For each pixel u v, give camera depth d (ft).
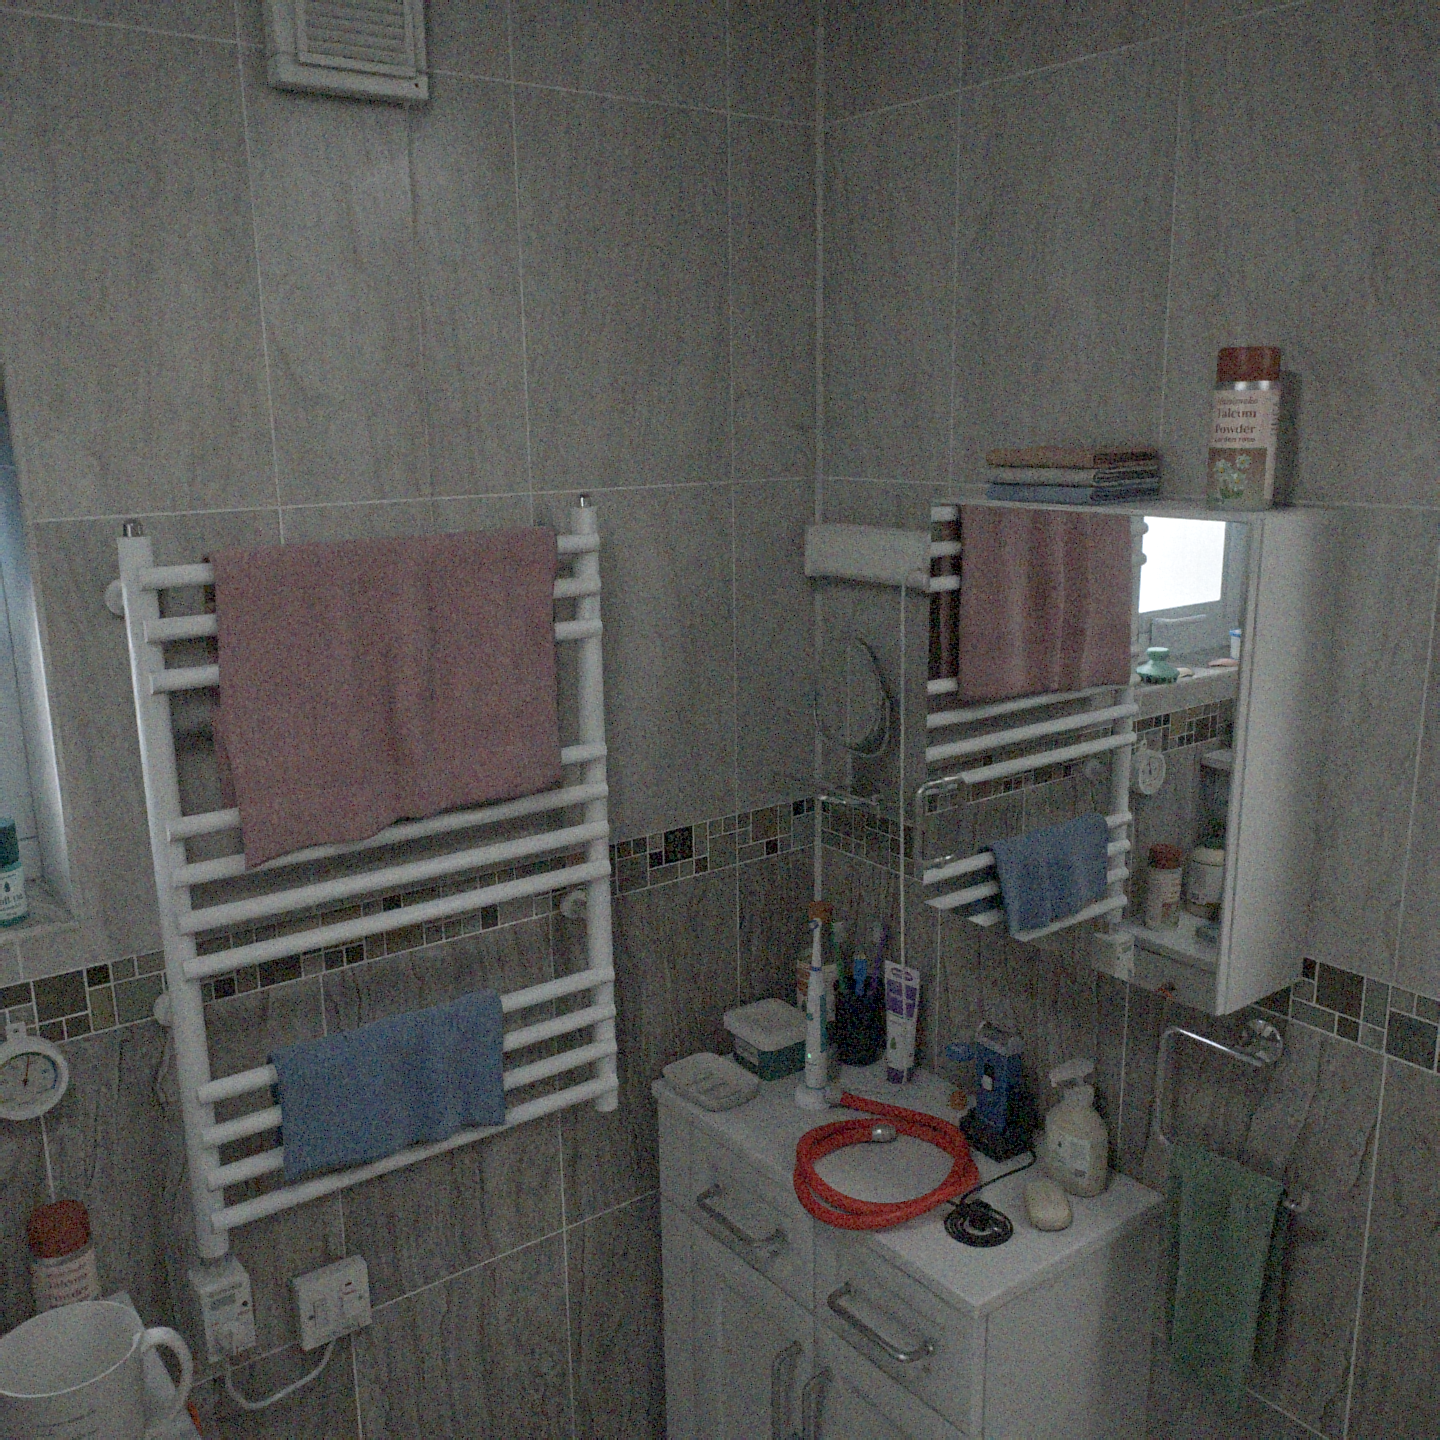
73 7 4.081
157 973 4.746
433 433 5.008
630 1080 6.112
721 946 6.298
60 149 4.126
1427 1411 4.438
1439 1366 4.381
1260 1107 4.776
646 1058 6.146
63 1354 4.074
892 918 6.201
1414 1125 4.327
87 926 4.575
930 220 5.394
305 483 4.756
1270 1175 4.785
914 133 5.394
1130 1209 5.082
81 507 4.336
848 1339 5.208
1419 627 4.080
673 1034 6.217
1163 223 4.567
